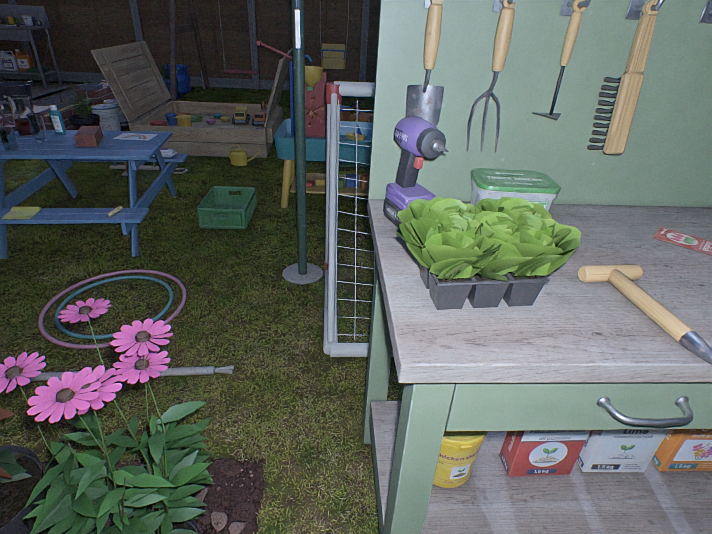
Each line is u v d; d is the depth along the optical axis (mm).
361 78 7396
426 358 594
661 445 1188
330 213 1841
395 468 799
